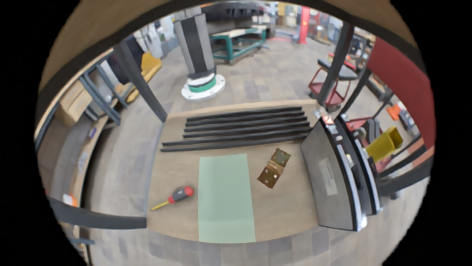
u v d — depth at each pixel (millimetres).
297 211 259
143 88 361
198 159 394
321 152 256
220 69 1418
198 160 392
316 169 277
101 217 99
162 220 262
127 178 629
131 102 1284
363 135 425
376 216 243
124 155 758
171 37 3072
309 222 229
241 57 1632
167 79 1480
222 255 360
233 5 808
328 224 174
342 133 242
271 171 345
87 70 446
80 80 372
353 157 197
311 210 251
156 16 172
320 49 2131
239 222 263
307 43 2328
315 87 919
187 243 399
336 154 196
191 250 373
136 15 131
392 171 148
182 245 388
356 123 591
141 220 232
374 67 204
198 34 776
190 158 398
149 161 717
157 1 115
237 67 1408
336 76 358
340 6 112
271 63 1437
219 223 264
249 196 308
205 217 275
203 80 1013
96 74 813
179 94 1169
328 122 235
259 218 265
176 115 538
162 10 163
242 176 347
